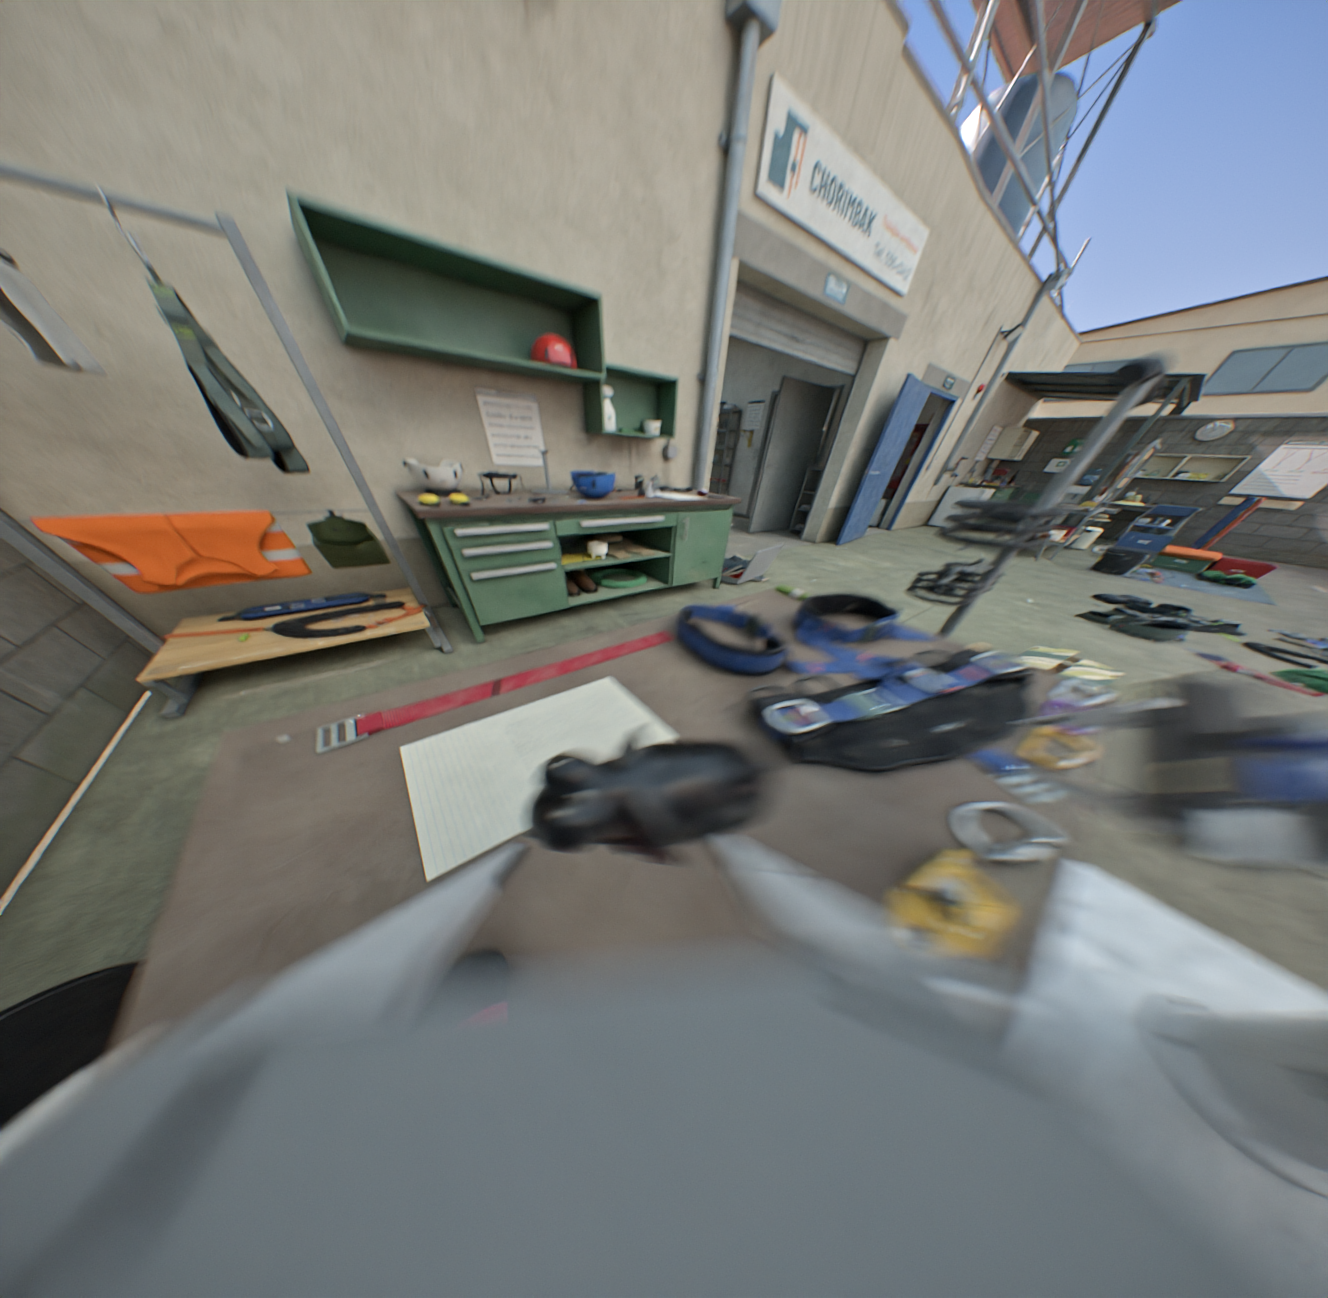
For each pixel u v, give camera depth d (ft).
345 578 6.002
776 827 1.232
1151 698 5.611
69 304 3.442
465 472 6.135
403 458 5.549
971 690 1.996
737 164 5.608
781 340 9.004
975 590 3.876
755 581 9.787
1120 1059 1.077
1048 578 11.794
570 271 5.418
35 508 3.964
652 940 0.928
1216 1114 0.983
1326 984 2.472
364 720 1.552
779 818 1.263
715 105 5.286
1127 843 3.348
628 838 0.459
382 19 3.521
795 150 6.151
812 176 6.547
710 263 6.465
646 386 6.972
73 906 2.474
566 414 6.526
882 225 7.963
